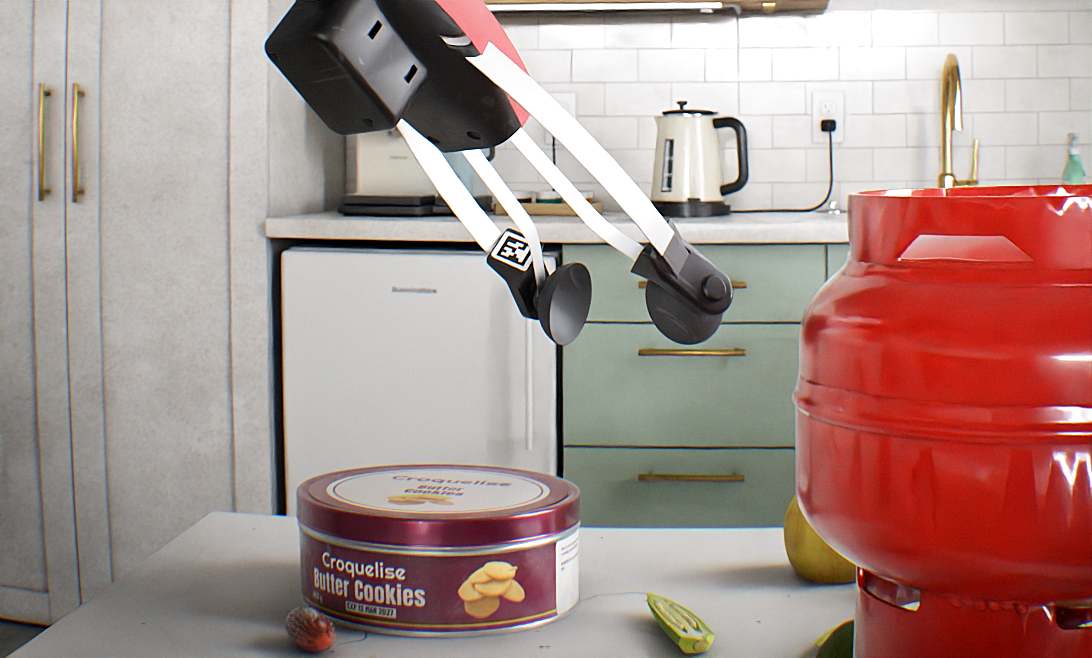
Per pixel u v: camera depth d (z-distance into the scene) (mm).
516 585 988
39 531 3214
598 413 3119
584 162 681
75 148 3223
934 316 580
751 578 1119
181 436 3198
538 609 998
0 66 3311
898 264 613
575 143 680
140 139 3261
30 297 3259
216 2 3268
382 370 3172
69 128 3272
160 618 975
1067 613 622
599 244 3151
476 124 680
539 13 3813
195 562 1130
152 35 3277
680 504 3086
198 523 1258
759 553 1194
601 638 972
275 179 3275
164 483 3193
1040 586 553
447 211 3433
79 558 3191
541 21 3799
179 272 3228
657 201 3466
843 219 3218
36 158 3275
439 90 668
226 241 3222
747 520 3068
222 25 3262
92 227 3248
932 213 600
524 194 3542
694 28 3759
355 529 983
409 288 3180
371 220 3185
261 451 3169
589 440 3116
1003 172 3651
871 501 585
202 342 3210
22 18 3314
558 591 1015
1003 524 550
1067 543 541
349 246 3338
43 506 3209
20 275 3266
